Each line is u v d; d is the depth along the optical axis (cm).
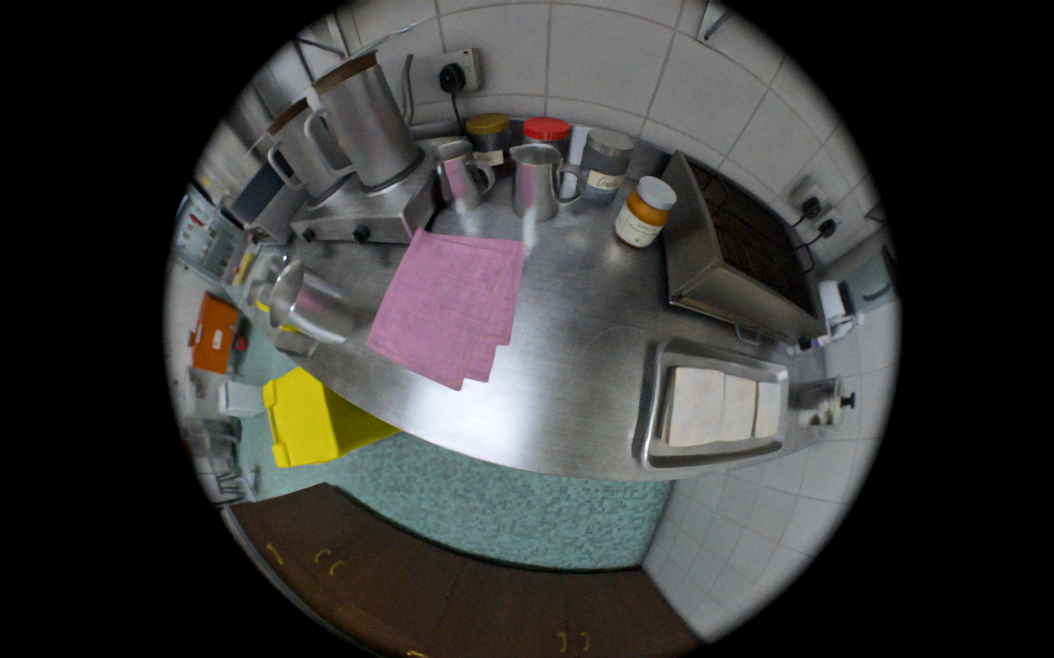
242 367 94.9
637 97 22.3
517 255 31.6
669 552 56.4
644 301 30.0
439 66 18.5
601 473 22.6
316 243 34.4
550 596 46.2
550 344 27.9
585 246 32.7
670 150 30.2
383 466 89.1
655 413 22.7
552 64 20.0
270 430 81.7
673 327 28.8
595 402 25.6
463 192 30.8
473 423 24.6
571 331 28.4
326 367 25.8
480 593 43.2
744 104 12.3
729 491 48.3
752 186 26.5
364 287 30.3
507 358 27.3
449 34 13.3
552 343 27.9
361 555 38.0
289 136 12.6
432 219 34.6
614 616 28.5
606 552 74.1
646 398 25.6
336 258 32.6
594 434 24.3
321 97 8.9
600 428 24.5
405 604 23.0
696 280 21.6
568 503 87.0
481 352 27.2
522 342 27.9
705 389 23.0
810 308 17.5
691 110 19.9
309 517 38.0
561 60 18.9
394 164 25.6
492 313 28.8
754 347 27.6
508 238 33.0
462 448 23.5
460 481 90.1
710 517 49.3
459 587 43.9
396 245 32.9
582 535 79.5
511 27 13.0
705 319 29.2
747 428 21.6
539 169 24.5
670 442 21.0
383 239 31.1
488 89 26.1
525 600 42.6
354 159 21.2
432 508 83.2
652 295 30.3
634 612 28.2
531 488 90.1
